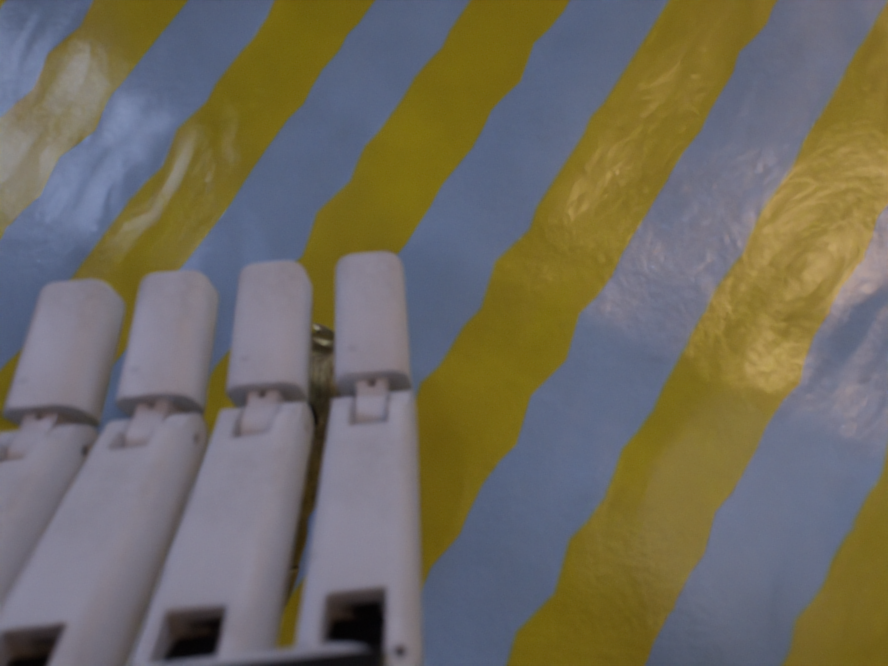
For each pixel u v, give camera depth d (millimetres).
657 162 209
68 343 113
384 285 117
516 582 185
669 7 217
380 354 110
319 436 178
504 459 192
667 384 192
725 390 190
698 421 189
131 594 84
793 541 181
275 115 224
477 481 191
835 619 175
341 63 227
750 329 194
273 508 89
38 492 96
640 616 179
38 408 108
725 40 215
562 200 205
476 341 199
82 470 97
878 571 177
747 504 184
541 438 193
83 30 238
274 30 232
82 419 114
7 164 228
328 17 232
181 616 77
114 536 86
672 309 197
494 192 207
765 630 176
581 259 202
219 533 85
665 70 214
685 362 193
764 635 176
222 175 221
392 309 115
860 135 205
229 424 102
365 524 84
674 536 183
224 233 216
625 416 192
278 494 91
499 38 223
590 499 187
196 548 83
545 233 203
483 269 201
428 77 223
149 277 120
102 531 86
